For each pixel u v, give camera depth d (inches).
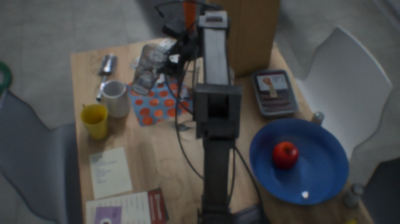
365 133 56.92
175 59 57.04
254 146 45.10
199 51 39.19
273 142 47.27
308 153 46.94
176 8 110.58
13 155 48.79
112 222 42.03
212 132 30.35
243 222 41.03
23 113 54.57
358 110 58.43
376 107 54.28
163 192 44.40
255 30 49.86
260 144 46.26
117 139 48.79
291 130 47.28
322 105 65.16
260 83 52.43
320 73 64.83
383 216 51.88
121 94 47.90
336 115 62.90
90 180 45.34
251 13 47.69
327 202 43.75
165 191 44.48
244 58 52.57
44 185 54.59
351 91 59.43
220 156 31.91
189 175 45.77
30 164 53.29
